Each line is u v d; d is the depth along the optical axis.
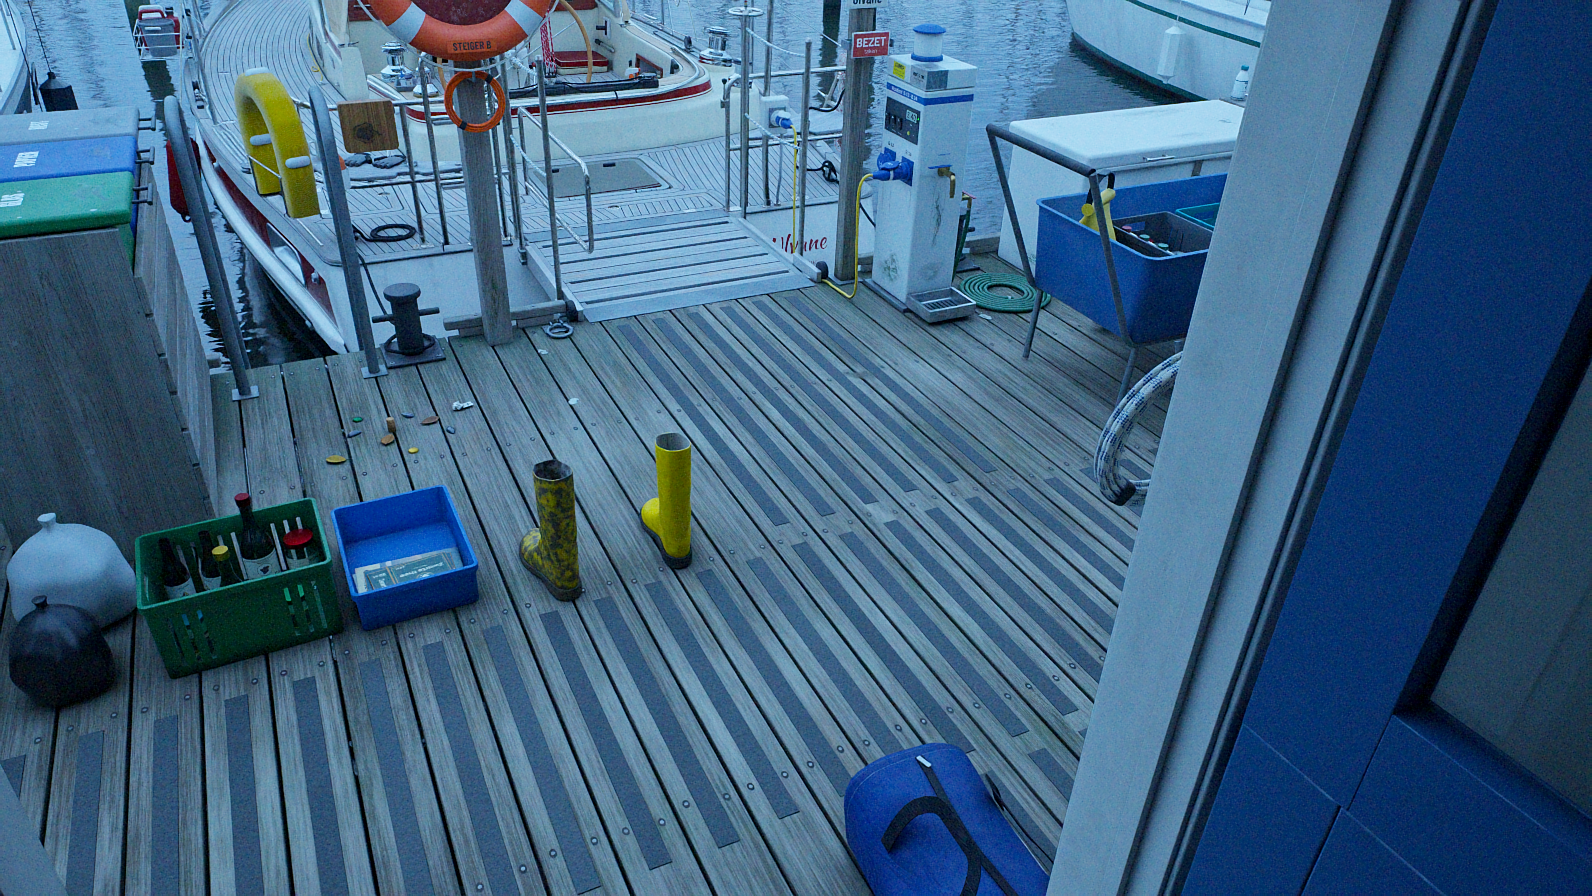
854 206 4.377
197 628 2.409
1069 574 2.887
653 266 4.620
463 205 5.194
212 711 2.368
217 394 3.559
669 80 6.188
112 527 2.740
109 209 2.410
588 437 3.405
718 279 4.522
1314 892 0.875
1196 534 0.953
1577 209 0.592
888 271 4.366
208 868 2.066
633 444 3.377
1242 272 0.847
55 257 2.389
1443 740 0.752
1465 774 0.731
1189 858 1.081
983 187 9.055
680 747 2.322
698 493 3.156
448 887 2.014
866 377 3.813
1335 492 0.772
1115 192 3.809
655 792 2.219
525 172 4.731
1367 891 0.827
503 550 2.895
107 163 2.684
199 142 7.171
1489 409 0.660
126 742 2.288
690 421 3.511
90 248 2.411
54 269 2.400
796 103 11.248
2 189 2.498
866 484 3.226
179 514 2.800
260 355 6.050
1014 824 2.177
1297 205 0.788
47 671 2.293
